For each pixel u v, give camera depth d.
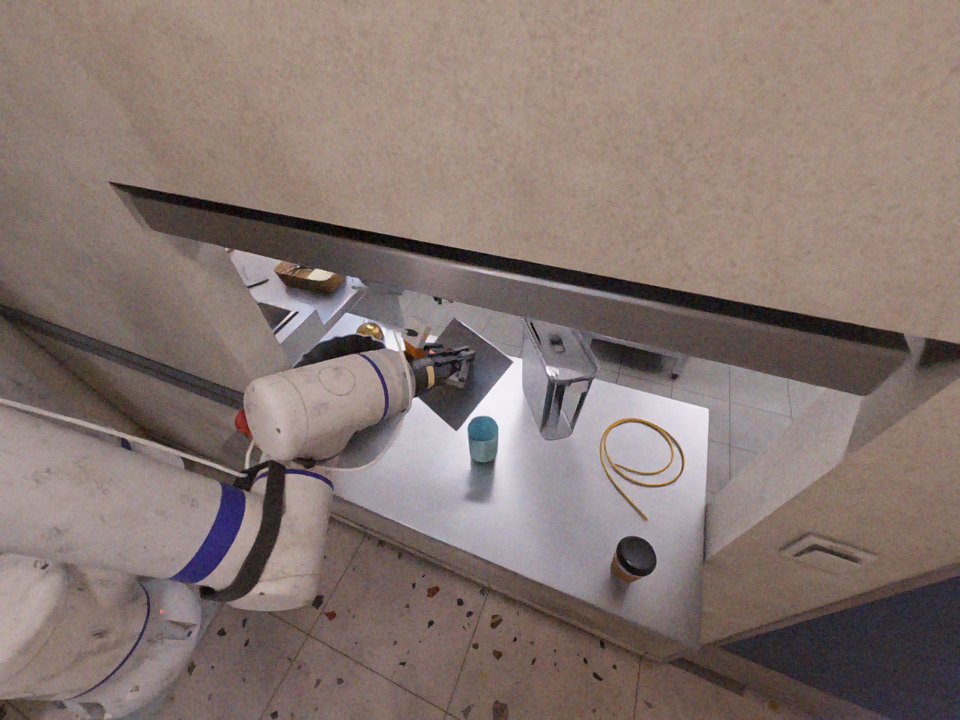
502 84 0.320
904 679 0.875
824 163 0.278
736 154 0.293
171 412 1.608
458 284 0.481
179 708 1.407
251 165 0.487
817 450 0.512
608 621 1.315
